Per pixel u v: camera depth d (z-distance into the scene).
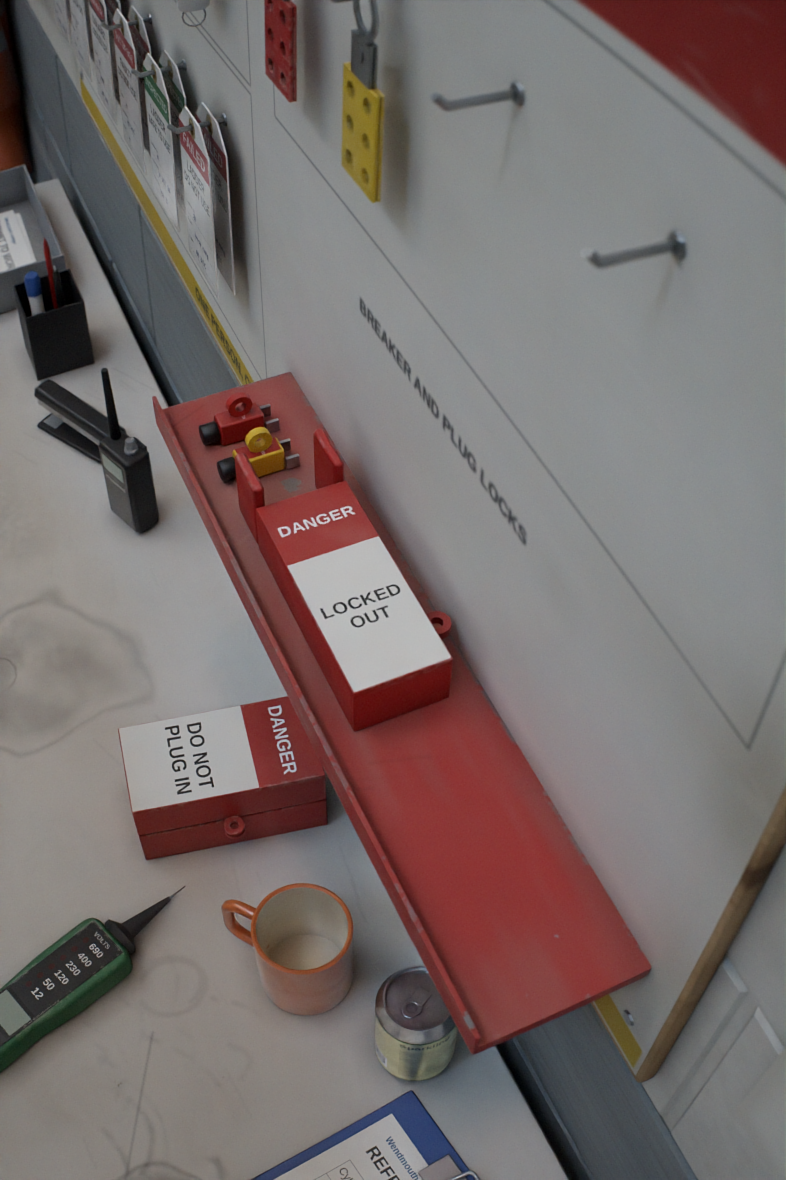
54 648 1.321
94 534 1.423
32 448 1.510
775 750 0.506
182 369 1.494
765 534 0.467
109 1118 1.005
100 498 1.459
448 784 0.769
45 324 1.532
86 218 1.858
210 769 1.133
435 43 0.585
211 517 0.883
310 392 0.969
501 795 0.765
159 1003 1.076
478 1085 1.035
